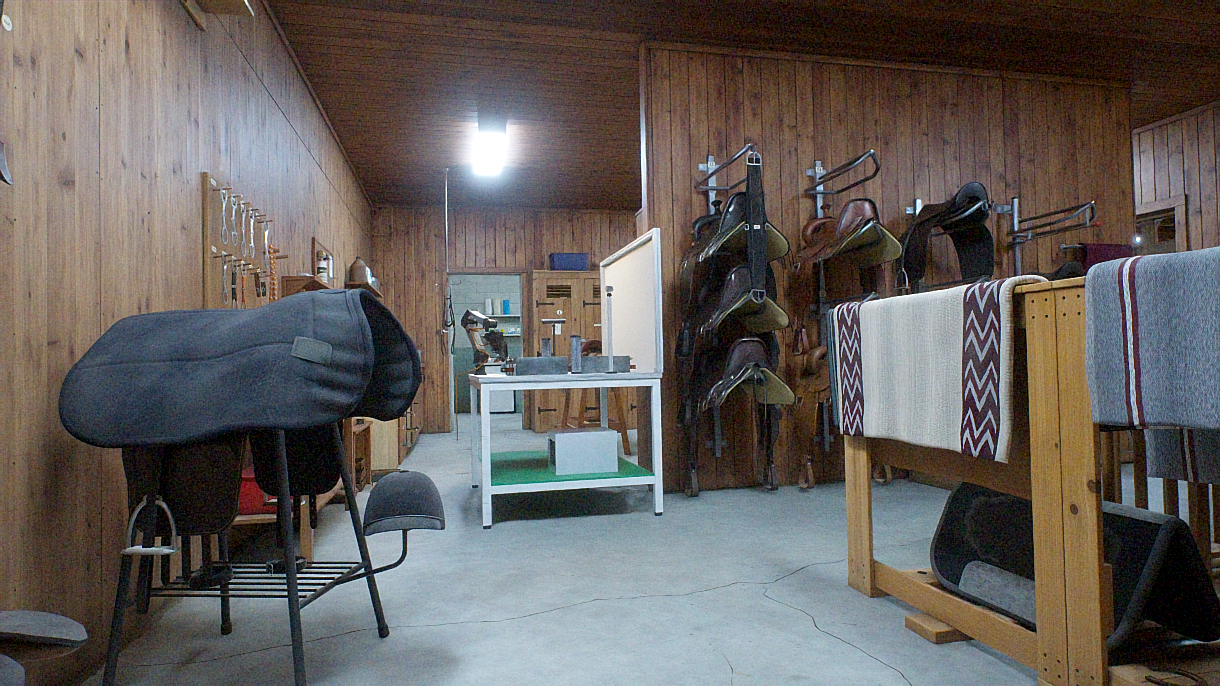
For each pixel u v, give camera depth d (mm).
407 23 4178
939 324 1976
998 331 1779
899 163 4849
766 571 2727
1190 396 1301
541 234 9112
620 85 5173
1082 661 1583
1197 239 5920
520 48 4535
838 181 4741
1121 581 1817
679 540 3230
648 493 4410
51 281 1793
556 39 4422
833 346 2569
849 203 4156
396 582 2687
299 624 1709
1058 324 1631
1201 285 1287
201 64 2891
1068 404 1608
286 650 2056
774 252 4062
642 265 4106
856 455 2468
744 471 4533
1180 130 6043
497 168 6991
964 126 4976
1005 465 1922
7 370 1612
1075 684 1602
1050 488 1661
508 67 4821
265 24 3895
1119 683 1515
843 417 2484
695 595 2464
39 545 1723
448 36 4356
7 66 1630
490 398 11995
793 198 4662
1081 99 5208
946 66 4934
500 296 12675
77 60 1934
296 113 4632
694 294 4328
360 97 5297
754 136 4611
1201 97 5670
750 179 3841
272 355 1707
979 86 5013
